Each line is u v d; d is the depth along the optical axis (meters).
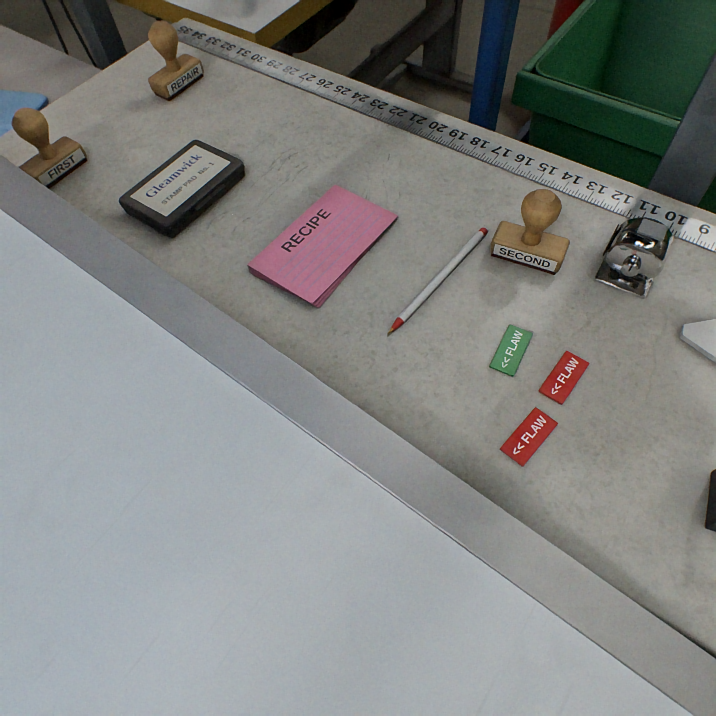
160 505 0.331
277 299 0.488
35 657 0.292
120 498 0.331
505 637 0.318
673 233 0.505
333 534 0.333
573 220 0.521
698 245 0.497
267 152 0.593
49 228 0.408
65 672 0.290
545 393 0.425
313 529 0.333
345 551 0.330
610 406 0.420
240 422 0.358
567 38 0.764
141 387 0.362
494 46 0.645
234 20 0.990
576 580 0.335
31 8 2.595
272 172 0.576
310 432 0.359
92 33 1.102
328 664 0.303
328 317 0.475
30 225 0.407
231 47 0.702
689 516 0.374
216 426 0.355
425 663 0.308
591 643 0.321
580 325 0.459
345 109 0.627
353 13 2.440
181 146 0.605
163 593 0.311
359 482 0.348
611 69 0.983
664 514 0.376
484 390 0.432
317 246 0.509
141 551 0.319
